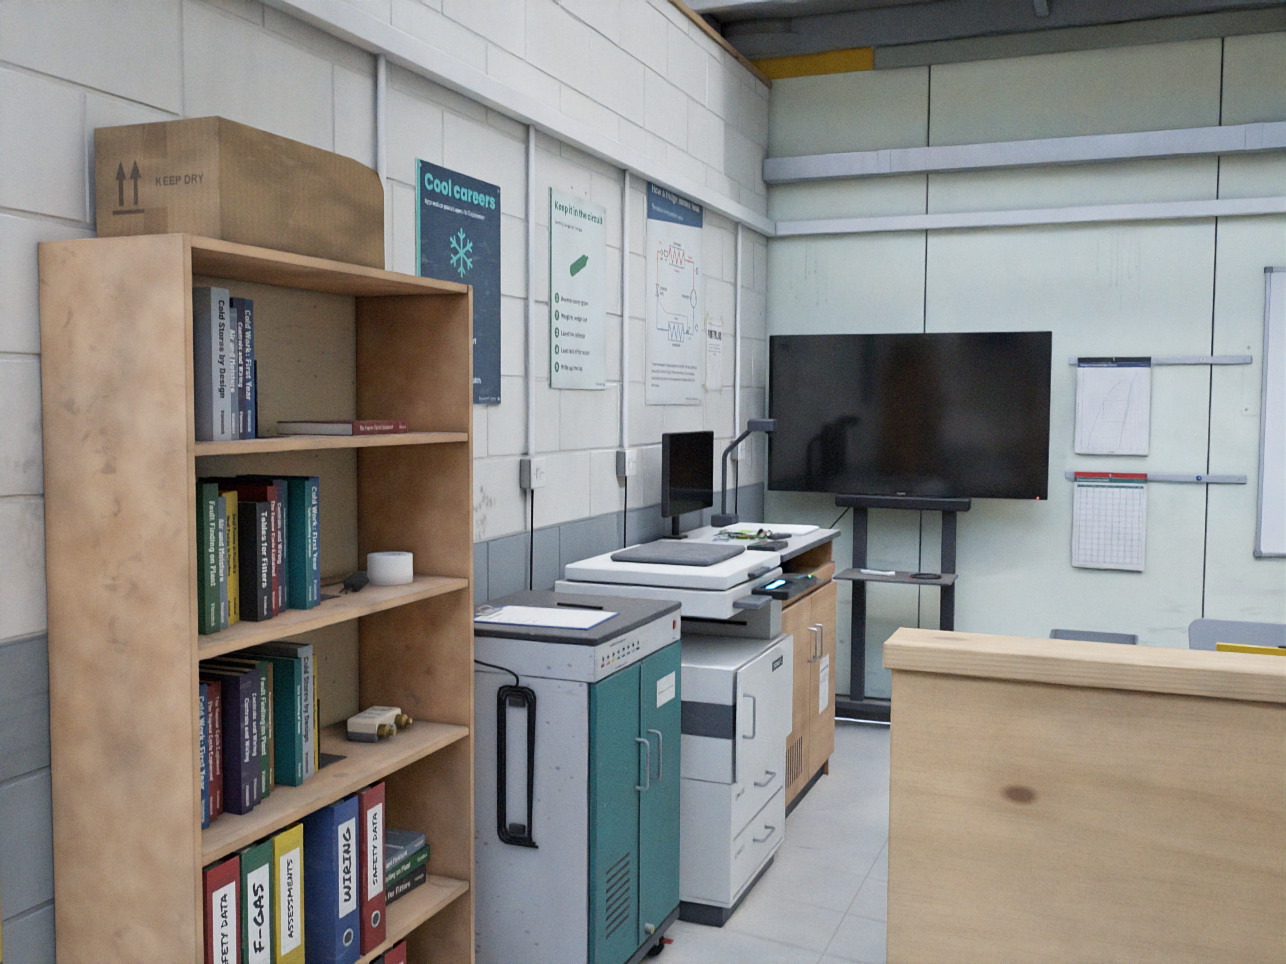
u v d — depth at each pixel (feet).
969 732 4.225
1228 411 16.534
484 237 10.603
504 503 11.120
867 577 17.095
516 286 11.208
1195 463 16.727
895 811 4.339
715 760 11.158
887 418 17.522
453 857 8.808
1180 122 16.557
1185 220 16.602
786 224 18.515
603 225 12.966
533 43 11.386
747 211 17.230
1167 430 16.836
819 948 10.892
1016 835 4.185
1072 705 4.091
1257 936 3.918
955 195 17.725
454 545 8.657
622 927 9.520
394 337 8.747
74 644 6.355
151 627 6.151
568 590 11.625
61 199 6.437
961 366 17.091
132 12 6.852
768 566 12.344
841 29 17.912
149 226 6.431
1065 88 17.081
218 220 6.260
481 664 9.095
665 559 11.696
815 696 14.890
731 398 17.346
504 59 10.873
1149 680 3.972
